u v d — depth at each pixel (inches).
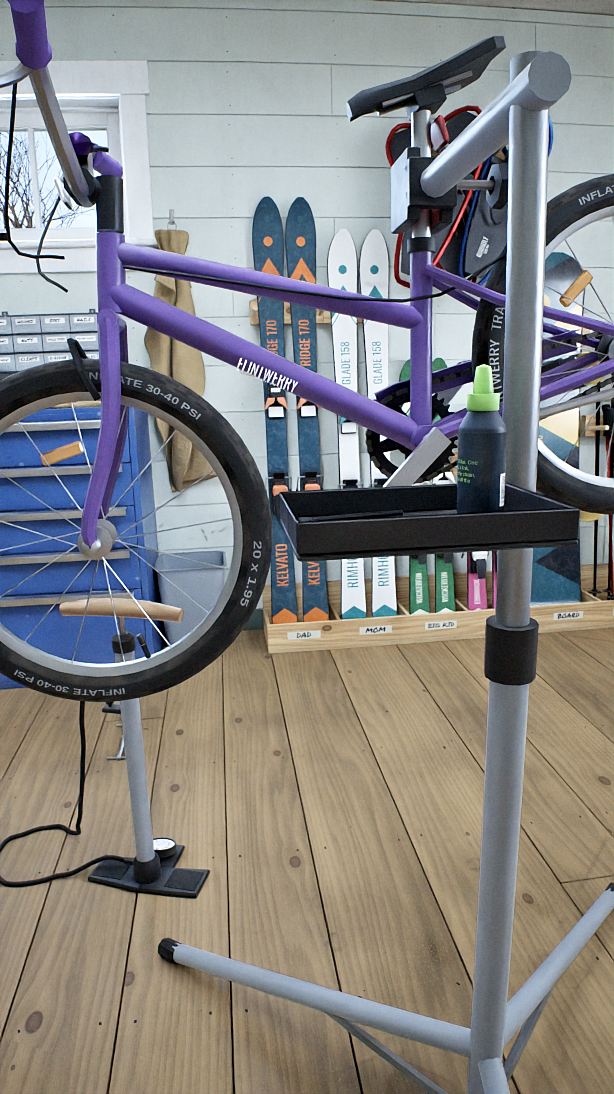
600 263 110.27
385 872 57.42
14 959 48.97
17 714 87.70
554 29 101.31
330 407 38.20
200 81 97.20
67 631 94.42
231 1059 41.16
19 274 100.05
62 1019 44.02
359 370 109.43
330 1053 41.37
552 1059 40.30
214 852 60.56
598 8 99.91
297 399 105.46
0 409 35.72
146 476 100.09
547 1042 41.45
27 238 102.89
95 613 51.69
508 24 100.38
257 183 101.32
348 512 25.68
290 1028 43.18
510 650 27.38
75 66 93.95
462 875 56.71
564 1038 41.65
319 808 66.61
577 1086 38.53
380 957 48.63
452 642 108.08
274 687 93.90
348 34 98.13
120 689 39.89
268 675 97.85
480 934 31.39
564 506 21.31
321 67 98.73
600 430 115.07
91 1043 42.29
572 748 75.83
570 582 116.18
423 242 36.51
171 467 107.79
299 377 37.34
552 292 108.82
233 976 44.01
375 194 103.71
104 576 93.35
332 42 98.12
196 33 95.68
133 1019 44.01
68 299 101.69
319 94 99.54
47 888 56.34
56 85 94.20
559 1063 40.02
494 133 25.74
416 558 111.28
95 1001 45.42
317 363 108.63
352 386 106.39
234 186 101.02
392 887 55.63
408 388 40.53
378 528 19.96
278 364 37.09
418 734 80.16
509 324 25.20
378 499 25.70
